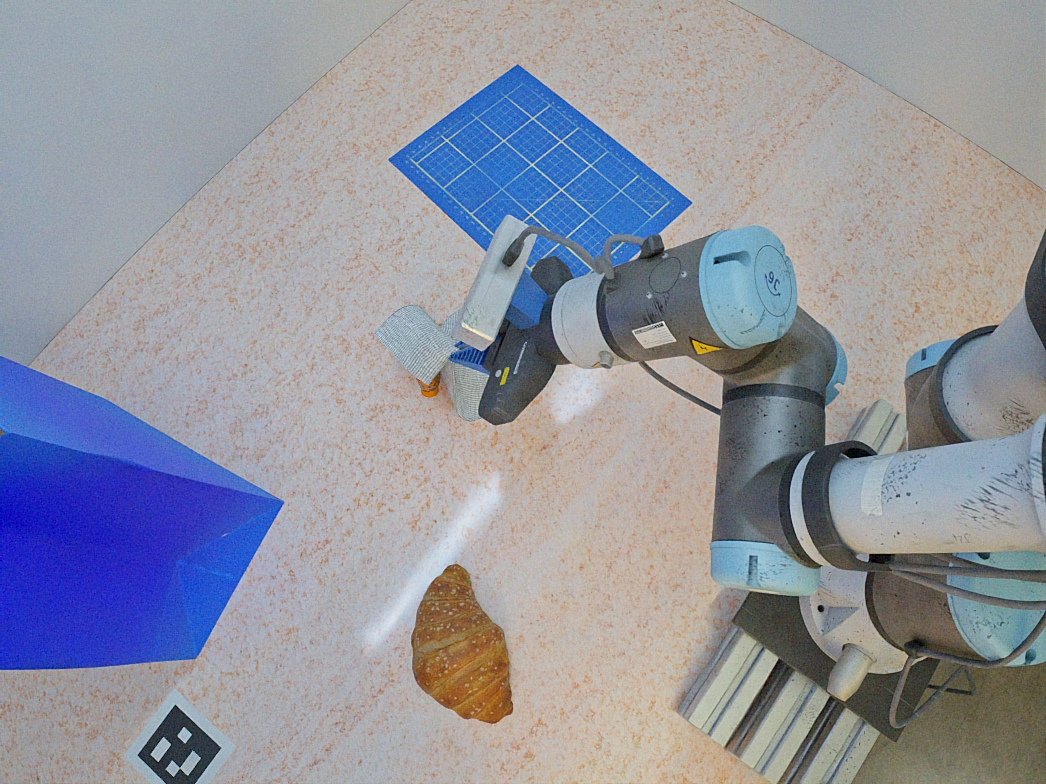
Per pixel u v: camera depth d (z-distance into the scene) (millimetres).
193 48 610
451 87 780
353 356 662
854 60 776
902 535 270
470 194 724
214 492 485
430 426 636
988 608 335
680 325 328
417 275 693
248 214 723
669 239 704
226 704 552
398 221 716
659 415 637
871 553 299
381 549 597
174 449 552
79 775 527
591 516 605
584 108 766
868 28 728
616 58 793
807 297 678
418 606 580
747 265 301
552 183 727
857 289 681
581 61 792
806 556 317
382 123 763
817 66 789
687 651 563
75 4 480
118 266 699
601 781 529
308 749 539
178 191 710
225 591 575
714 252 309
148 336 674
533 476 618
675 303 324
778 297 315
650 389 646
